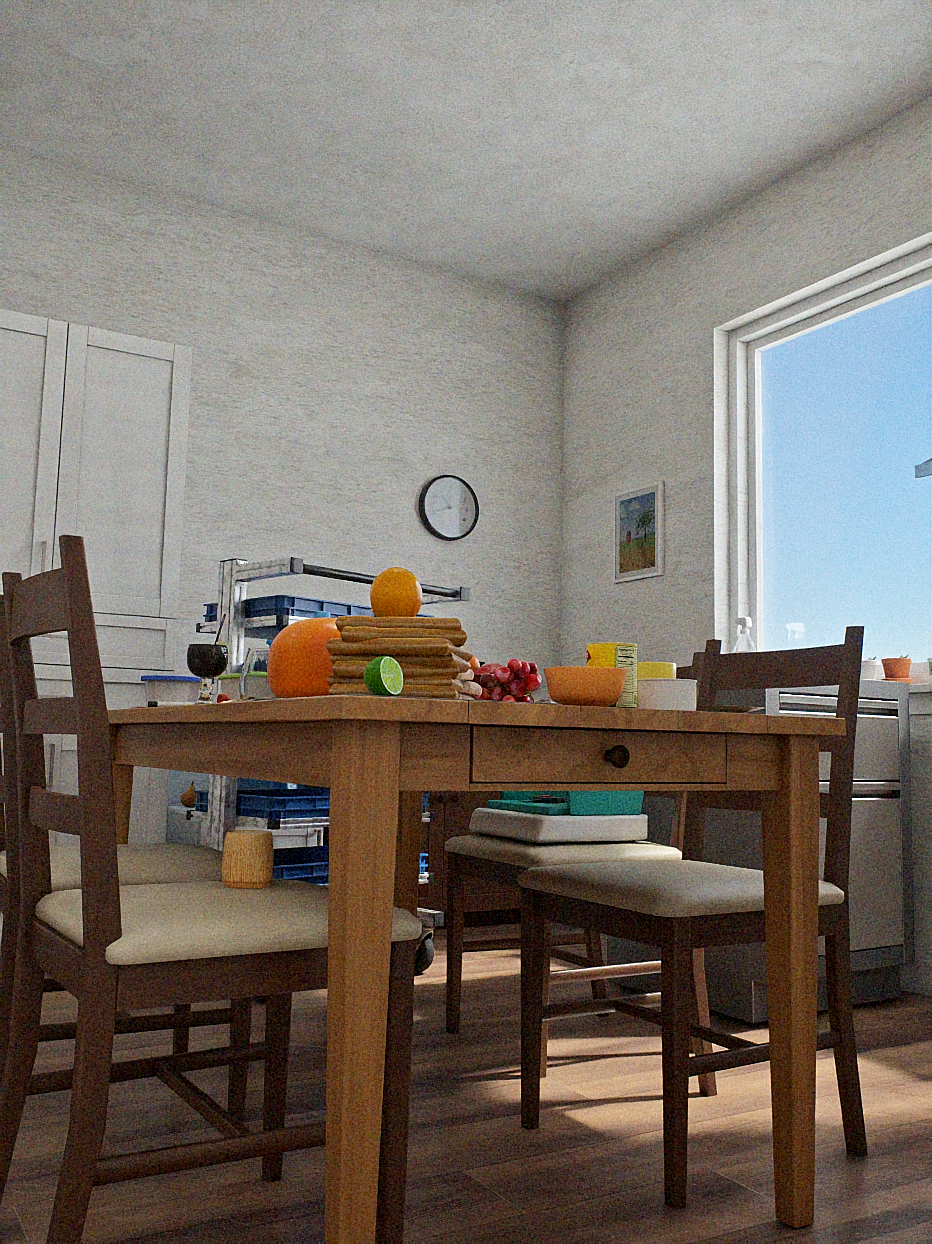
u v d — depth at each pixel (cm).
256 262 431.9
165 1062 165.3
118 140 379.1
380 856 130.7
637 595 447.3
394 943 145.6
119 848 215.9
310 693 164.2
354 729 130.4
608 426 473.1
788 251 389.9
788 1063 163.5
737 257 412.2
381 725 132.1
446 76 338.5
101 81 345.1
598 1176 179.2
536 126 364.7
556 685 152.8
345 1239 125.2
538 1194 171.5
